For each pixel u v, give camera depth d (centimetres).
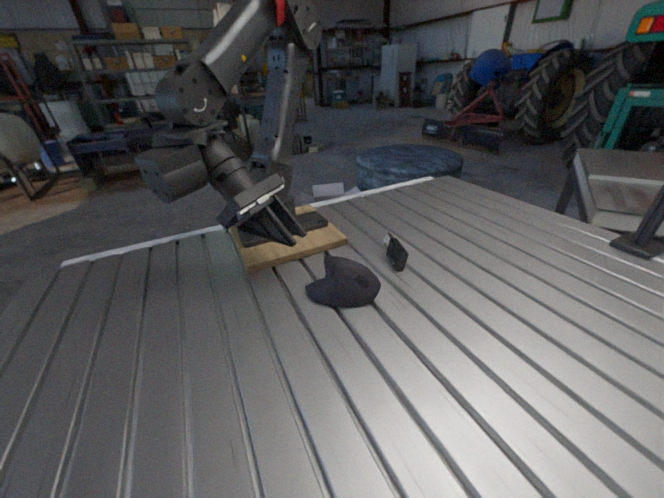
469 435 28.1
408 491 24.6
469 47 765.2
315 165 416.4
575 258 52.0
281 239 45.0
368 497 24.4
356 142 530.7
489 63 484.9
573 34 583.3
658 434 27.3
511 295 44.3
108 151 411.9
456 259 53.2
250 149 482.6
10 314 46.5
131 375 35.7
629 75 246.3
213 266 55.3
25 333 44.0
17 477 27.0
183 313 46.4
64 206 327.5
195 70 37.0
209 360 37.0
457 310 42.3
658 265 48.7
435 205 73.8
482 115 459.5
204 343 39.4
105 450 28.6
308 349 37.7
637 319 39.1
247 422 31.4
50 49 707.1
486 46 724.9
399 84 888.7
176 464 27.2
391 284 49.3
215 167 42.8
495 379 33.6
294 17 45.3
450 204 73.8
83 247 243.0
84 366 37.2
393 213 71.3
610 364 33.7
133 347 39.5
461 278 49.0
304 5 46.3
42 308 47.4
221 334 41.4
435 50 885.2
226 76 39.8
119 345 39.9
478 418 29.9
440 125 481.6
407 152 274.1
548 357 34.9
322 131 642.8
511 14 664.2
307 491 25.0
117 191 362.8
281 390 33.0
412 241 59.4
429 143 495.0
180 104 36.6
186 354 39.5
